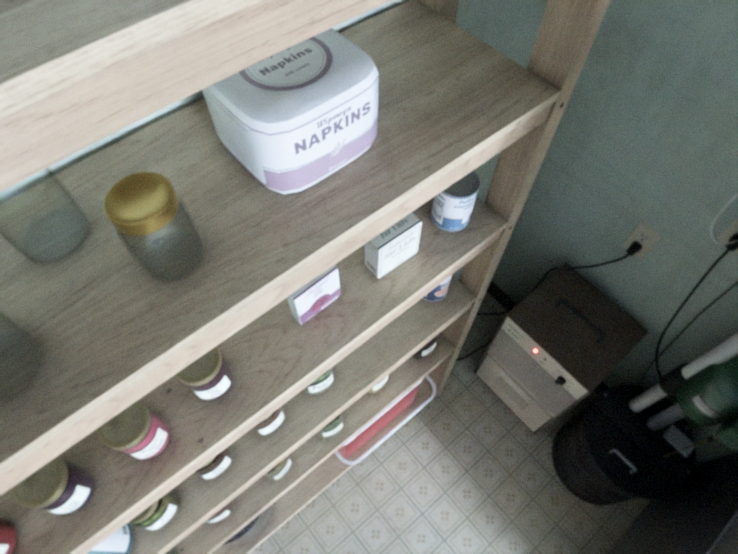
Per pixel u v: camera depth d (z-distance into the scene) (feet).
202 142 1.963
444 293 3.772
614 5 3.388
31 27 0.781
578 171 4.548
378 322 2.658
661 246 4.268
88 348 1.503
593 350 4.653
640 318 4.979
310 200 1.808
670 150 3.690
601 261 4.974
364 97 1.671
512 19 3.311
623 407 5.031
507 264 6.362
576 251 5.189
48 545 2.068
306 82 1.601
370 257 2.686
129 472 2.236
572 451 5.311
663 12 3.152
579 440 5.138
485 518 5.590
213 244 1.706
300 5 0.980
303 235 1.726
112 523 2.137
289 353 2.547
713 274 3.993
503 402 6.126
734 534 3.536
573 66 2.045
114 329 1.537
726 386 3.659
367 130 1.817
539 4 3.400
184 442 2.310
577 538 5.471
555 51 2.047
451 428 6.126
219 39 0.914
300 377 2.481
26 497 1.885
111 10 0.802
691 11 3.011
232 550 5.064
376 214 1.795
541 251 5.659
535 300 4.931
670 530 4.509
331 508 5.644
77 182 1.855
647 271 4.558
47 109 0.789
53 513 2.136
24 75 0.718
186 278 1.635
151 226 1.382
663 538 4.489
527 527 5.537
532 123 2.211
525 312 4.861
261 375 2.485
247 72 1.629
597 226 4.748
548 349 4.658
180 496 3.085
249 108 1.541
